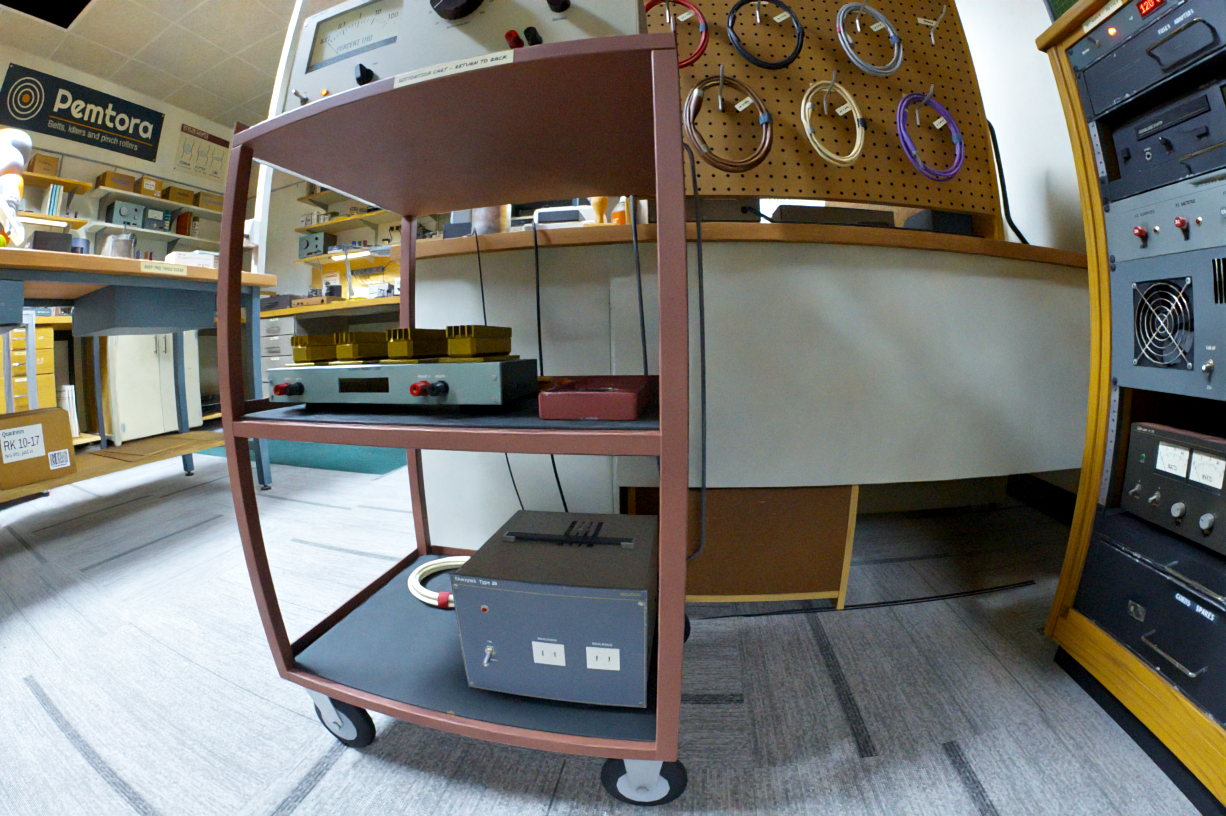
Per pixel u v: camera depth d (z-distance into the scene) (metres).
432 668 0.516
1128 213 0.405
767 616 0.891
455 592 0.461
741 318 0.829
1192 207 0.283
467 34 0.407
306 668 0.468
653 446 0.371
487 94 0.407
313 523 1.342
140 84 2.022
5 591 0.463
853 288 0.798
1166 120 0.299
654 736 0.416
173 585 0.800
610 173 0.662
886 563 1.062
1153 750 0.256
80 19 1.071
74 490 1.239
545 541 0.558
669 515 0.374
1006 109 1.233
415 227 0.819
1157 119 0.315
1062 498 1.112
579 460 0.892
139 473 1.642
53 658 0.389
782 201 3.072
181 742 0.385
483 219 0.862
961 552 1.050
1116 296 0.457
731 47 0.764
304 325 2.970
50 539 0.790
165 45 1.774
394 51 0.418
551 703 0.469
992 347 0.769
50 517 0.928
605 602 0.441
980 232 0.791
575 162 0.614
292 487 1.703
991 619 0.730
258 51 2.292
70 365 1.899
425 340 0.486
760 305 0.823
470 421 0.417
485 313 0.851
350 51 0.428
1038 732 0.412
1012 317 0.757
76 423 1.721
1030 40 0.973
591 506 0.897
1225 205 0.228
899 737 0.500
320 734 0.503
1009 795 0.331
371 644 0.549
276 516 1.364
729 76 0.739
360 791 0.419
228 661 0.606
